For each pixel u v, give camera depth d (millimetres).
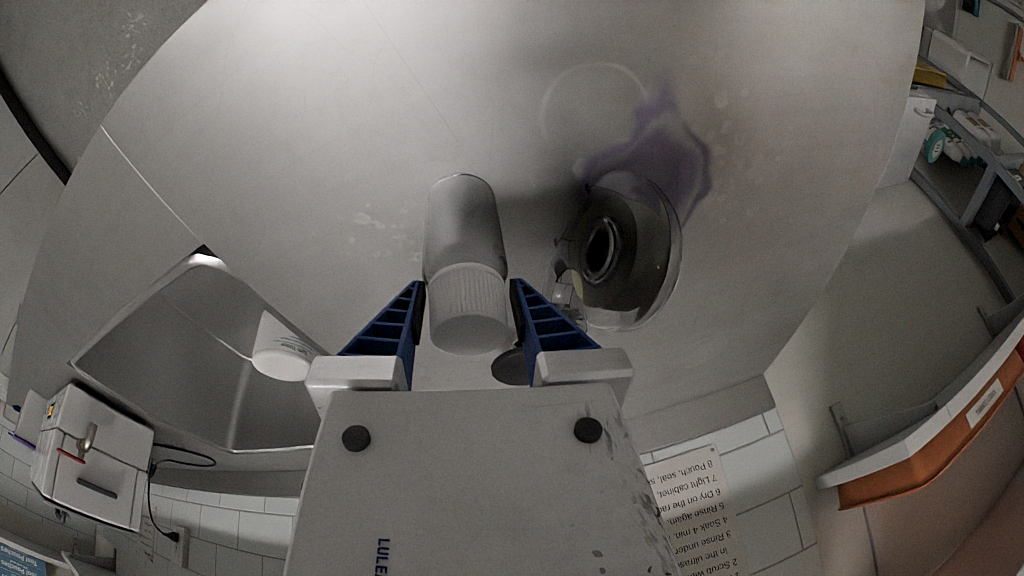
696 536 390
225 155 133
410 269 216
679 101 141
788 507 358
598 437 68
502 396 79
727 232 216
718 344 357
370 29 105
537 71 129
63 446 223
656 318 294
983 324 280
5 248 349
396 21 105
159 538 601
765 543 344
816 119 140
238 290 490
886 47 86
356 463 62
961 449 133
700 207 197
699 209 198
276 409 562
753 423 452
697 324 313
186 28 78
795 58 112
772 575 311
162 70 87
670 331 316
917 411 215
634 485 59
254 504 612
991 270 280
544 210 191
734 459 434
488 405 76
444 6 103
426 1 100
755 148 161
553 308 126
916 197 520
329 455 63
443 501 57
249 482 640
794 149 159
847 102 126
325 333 258
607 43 119
